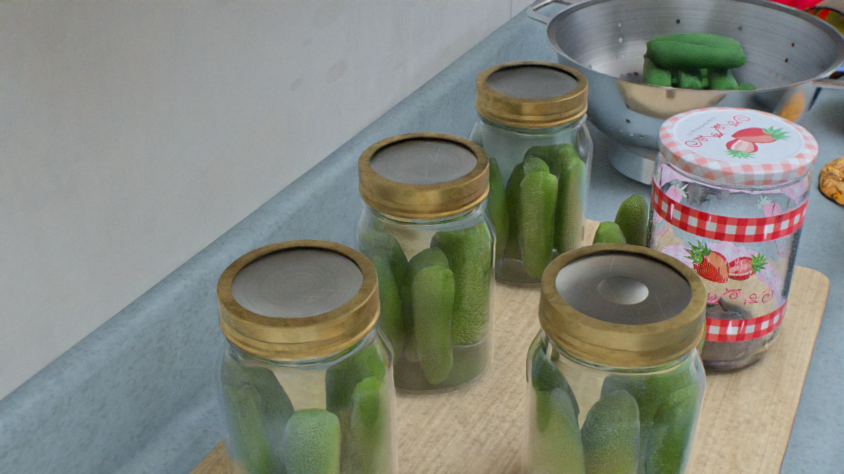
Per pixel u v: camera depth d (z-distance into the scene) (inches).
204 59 22.17
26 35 17.67
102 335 20.76
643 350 16.15
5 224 18.22
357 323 16.82
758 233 21.18
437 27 32.20
